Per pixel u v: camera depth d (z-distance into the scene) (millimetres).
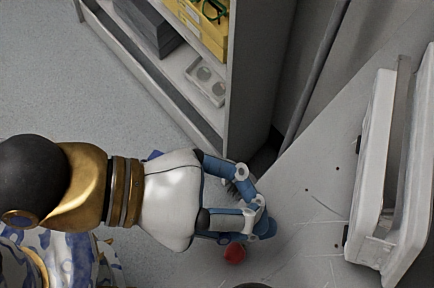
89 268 889
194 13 1042
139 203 418
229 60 1016
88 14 1756
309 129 624
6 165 378
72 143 428
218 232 497
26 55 1771
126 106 1686
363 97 647
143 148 1616
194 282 537
